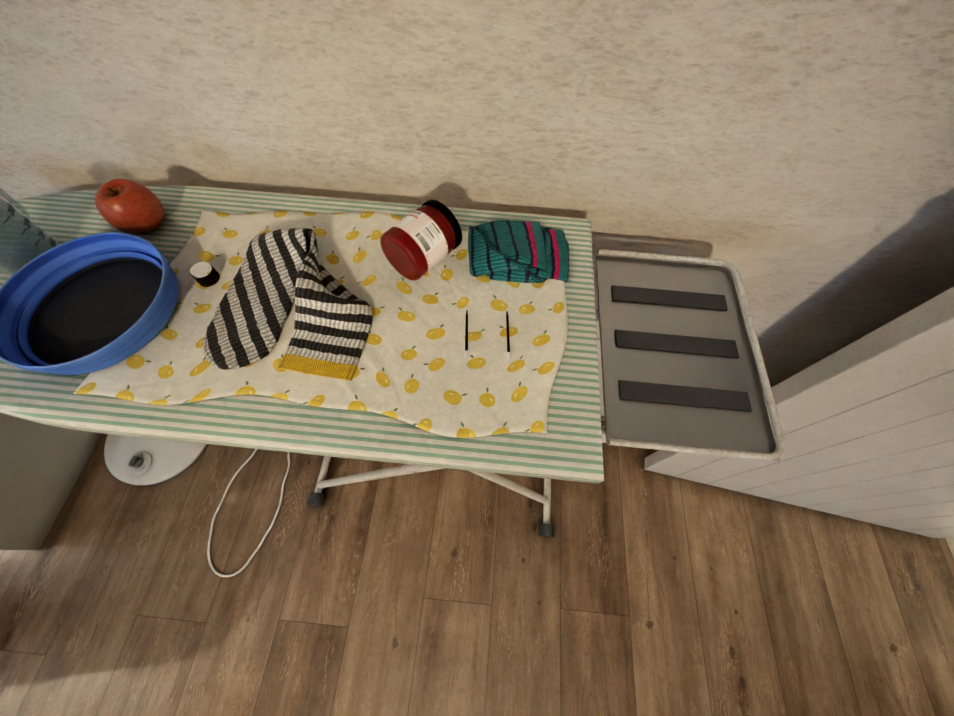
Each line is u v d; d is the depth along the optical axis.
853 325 0.772
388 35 0.407
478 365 0.432
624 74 0.419
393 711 0.969
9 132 0.556
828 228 0.572
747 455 0.409
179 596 1.071
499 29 0.394
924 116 0.428
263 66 0.446
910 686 1.013
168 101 0.493
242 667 1.003
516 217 0.538
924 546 1.166
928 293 0.672
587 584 1.103
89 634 1.028
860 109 0.428
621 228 0.608
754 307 0.751
